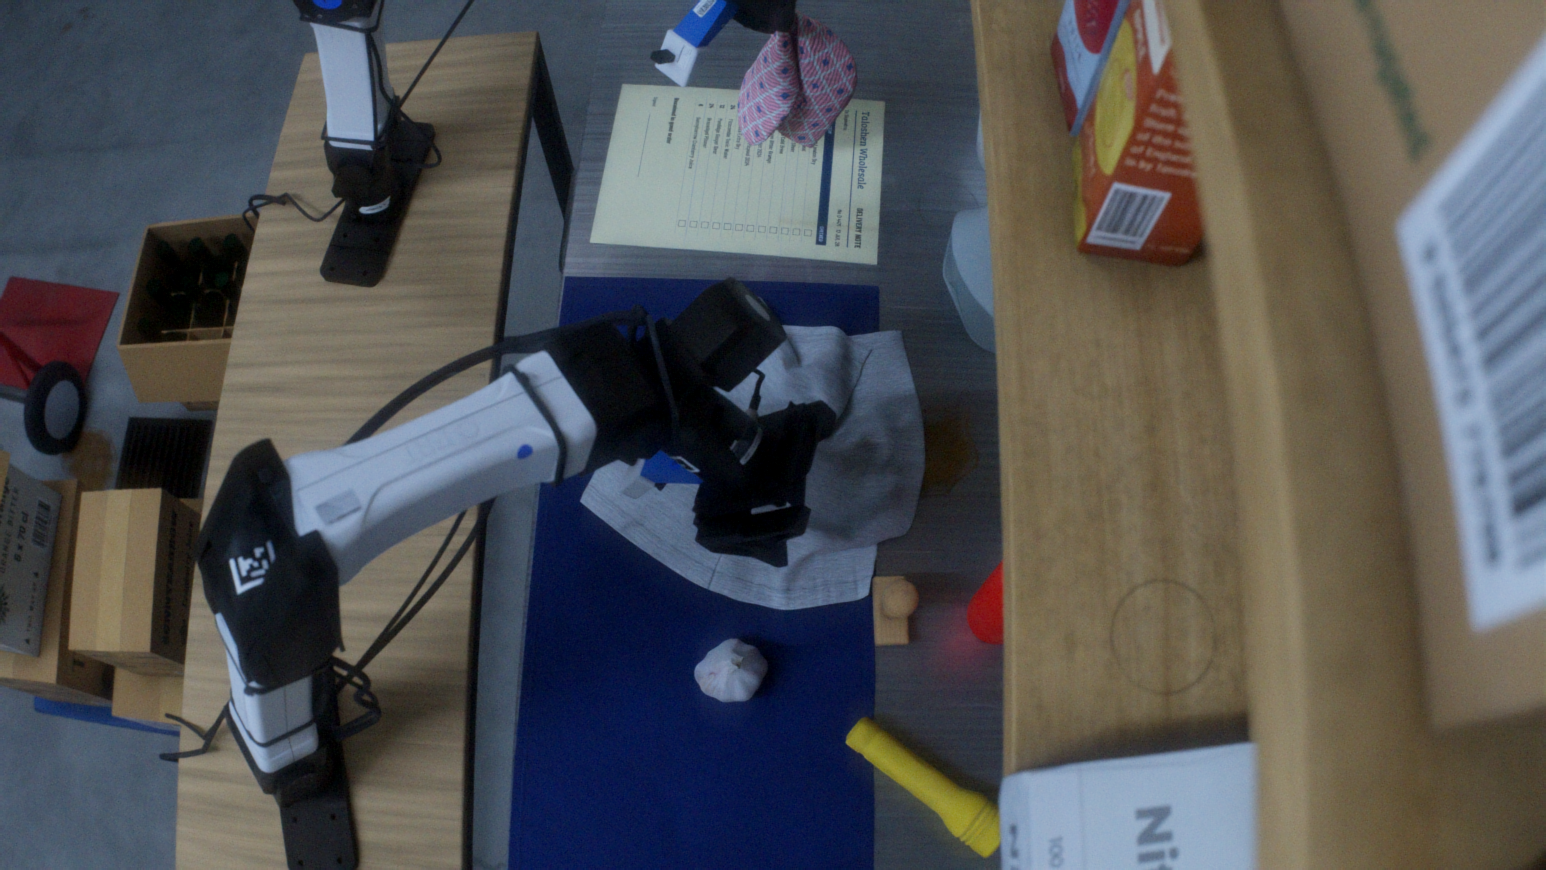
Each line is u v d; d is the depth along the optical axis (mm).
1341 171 208
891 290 1101
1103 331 577
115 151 2254
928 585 996
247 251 1853
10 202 2213
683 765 936
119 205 2196
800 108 1016
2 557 1315
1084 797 429
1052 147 619
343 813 867
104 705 1648
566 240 1221
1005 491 555
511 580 1906
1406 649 177
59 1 2467
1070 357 571
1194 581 529
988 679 965
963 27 1227
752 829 917
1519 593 145
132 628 1340
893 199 1139
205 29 2385
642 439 680
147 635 1337
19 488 1368
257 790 879
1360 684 175
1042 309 581
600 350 669
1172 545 535
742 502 774
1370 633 179
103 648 1327
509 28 2349
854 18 1229
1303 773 171
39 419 1829
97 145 2263
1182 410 561
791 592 988
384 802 881
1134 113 476
